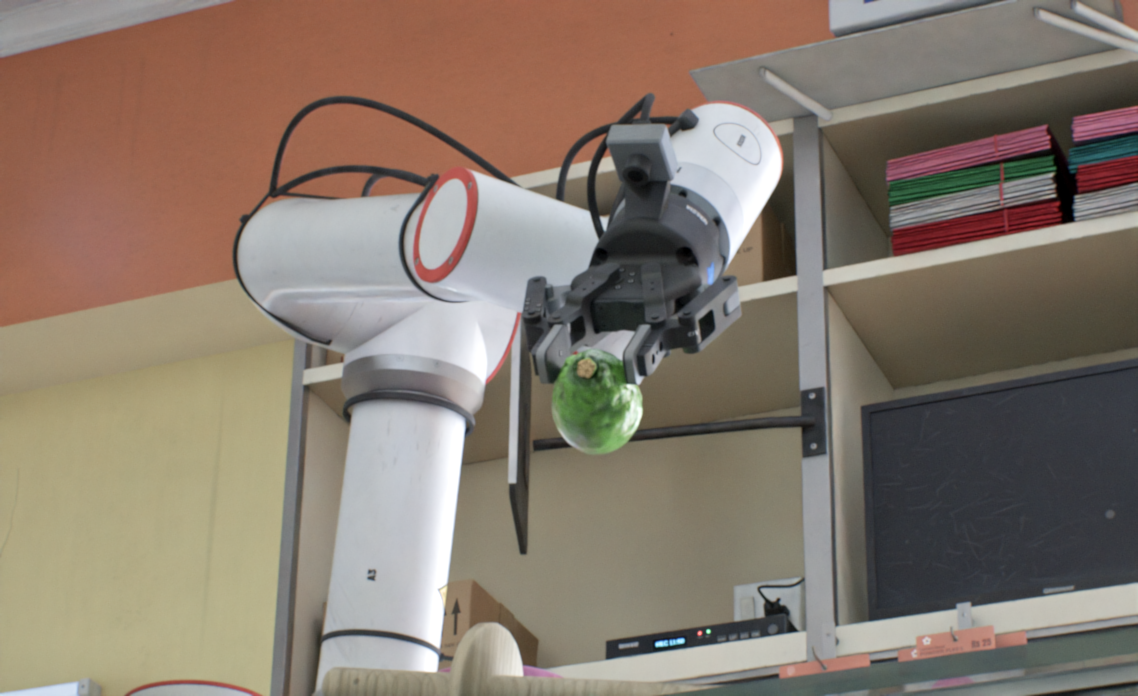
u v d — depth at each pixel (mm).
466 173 1852
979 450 3739
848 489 3850
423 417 2214
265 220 2159
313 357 4235
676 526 4221
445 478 2213
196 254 4575
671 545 4210
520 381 3765
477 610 3989
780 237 4149
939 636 3513
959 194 3867
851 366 3976
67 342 4714
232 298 4575
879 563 3723
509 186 1865
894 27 3857
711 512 4208
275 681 3967
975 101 3973
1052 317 3982
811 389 3832
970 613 3567
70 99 4844
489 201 1839
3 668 4621
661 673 3733
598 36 4449
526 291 1733
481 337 2258
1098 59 3894
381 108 1997
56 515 4721
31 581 4679
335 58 4647
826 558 3714
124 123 4768
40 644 4613
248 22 4760
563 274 1864
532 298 1722
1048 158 3848
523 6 4538
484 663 1464
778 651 3680
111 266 4635
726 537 4179
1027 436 3721
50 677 4575
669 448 4287
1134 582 3567
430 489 2199
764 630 3750
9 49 4943
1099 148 3821
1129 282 3893
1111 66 3892
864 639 3640
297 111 4627
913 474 3762
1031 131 3856
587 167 4157
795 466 4187
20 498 4768
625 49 4416
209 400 4703
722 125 1861
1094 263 3849
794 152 4024
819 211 3962
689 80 4340
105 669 4539
